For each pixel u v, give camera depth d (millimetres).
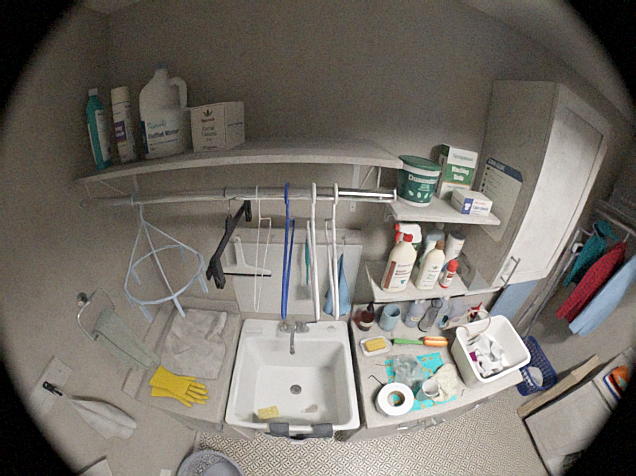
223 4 442
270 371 1241
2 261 212
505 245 637
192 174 770
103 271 624
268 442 1167
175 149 526
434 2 441
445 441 1098
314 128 713
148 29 437
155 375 742
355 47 561
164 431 762
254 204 853
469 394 741
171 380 738
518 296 1153
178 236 913
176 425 889
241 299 1120
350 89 643
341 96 656
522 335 1753
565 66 467
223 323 1070
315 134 725
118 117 453
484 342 881
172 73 554
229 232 557
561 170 455
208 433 1141
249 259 983
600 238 823
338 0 464
